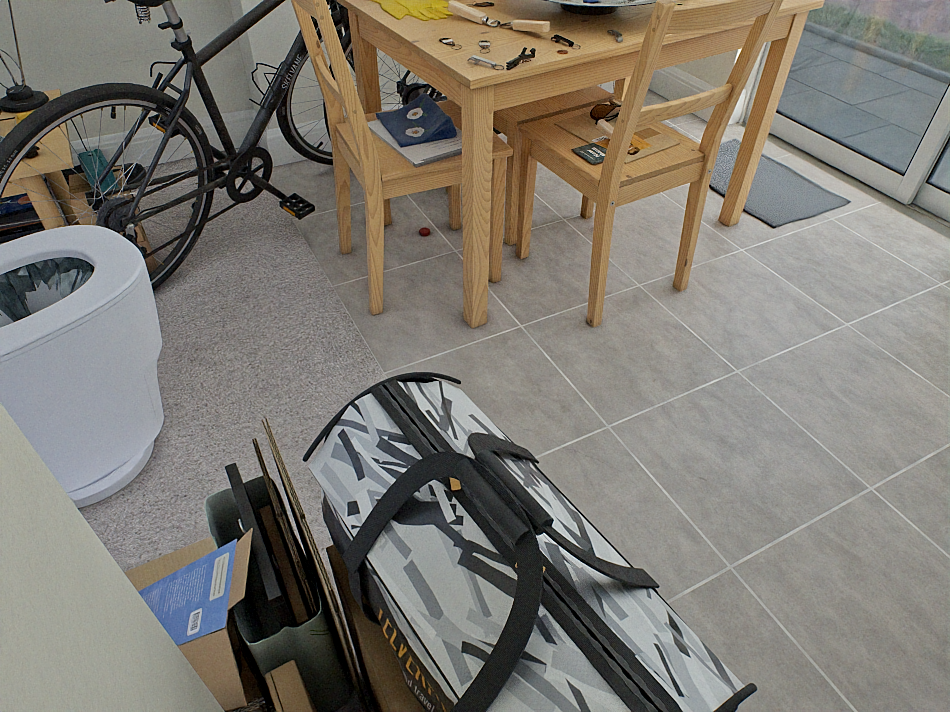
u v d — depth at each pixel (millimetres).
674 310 2024
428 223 2368
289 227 2341
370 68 1977
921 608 1340
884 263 2212
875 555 1426
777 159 2745
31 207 2077
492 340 1917
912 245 2292
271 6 1824
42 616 386
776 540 1450
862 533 1465
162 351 1871
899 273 2172
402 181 1751
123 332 1336
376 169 1687
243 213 2405
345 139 1852
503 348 1893
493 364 1845
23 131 1442
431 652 659
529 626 586
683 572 1393
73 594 450
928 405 1746
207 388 1768
